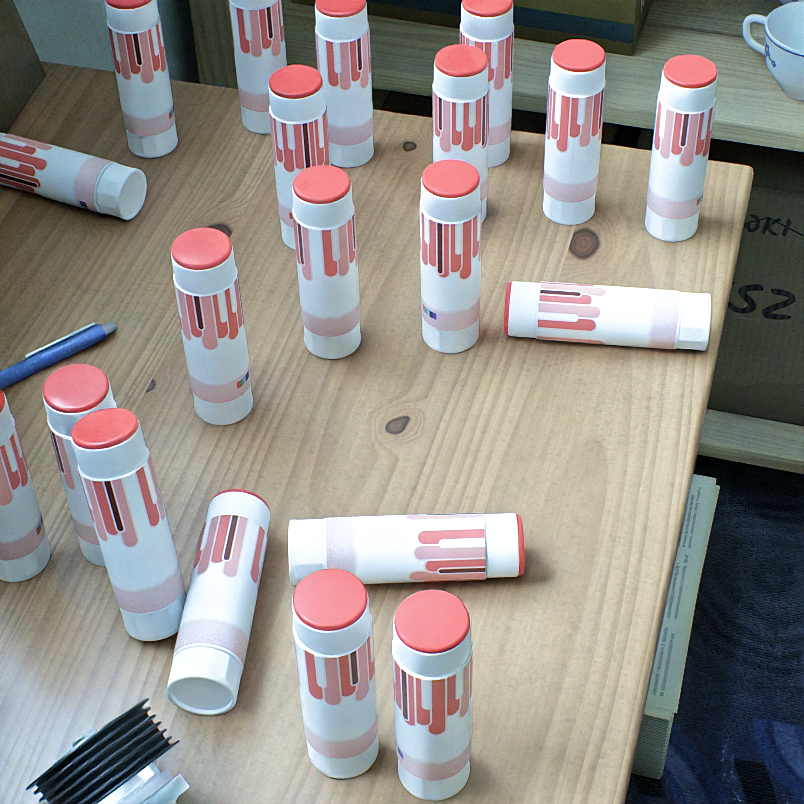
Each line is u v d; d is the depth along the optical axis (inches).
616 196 36.97
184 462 31.43
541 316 32.83
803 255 59.49
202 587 27.82
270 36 37.00
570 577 29.27
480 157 34.92
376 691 27.62
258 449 31.64
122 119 39.46
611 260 35.40
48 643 28.45
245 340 31.15
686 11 58.87
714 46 57.23
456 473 31.09
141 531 26.87
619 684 27.62
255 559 28.56
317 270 31.60
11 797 26.28
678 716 61.55
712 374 33.05
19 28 39.61
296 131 33.39
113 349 33.72
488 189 37.23
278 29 37.08
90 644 28.42
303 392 32.72
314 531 28.59
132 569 27.21
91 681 27.87
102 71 40.95
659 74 56.06
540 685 27.64
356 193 37.22
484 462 31.28
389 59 57.02
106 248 36.02
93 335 33.58
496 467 31.18
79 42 50.77
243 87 38.09
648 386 32.65
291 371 33.15
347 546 28.43
